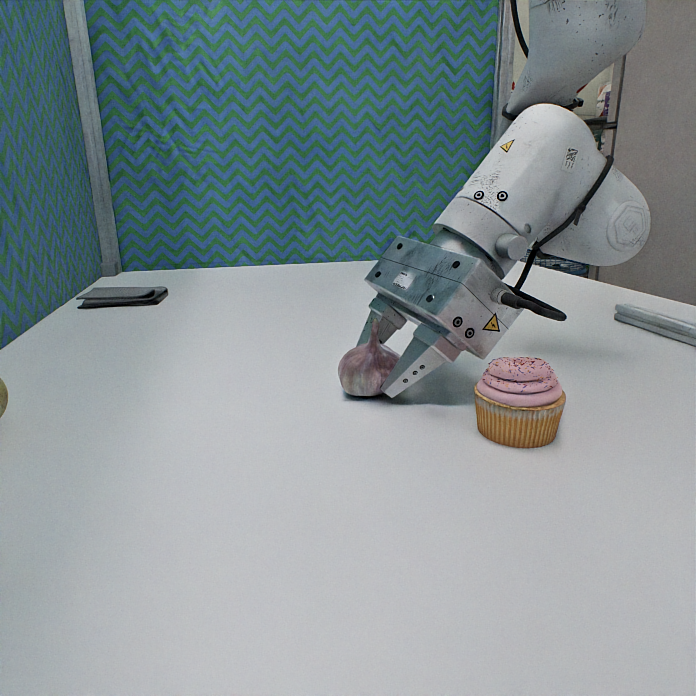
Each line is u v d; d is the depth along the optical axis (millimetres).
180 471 328
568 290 859
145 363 531
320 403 427
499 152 419
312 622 213
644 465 327
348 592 228
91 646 203
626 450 346
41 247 735
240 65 1056
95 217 1047
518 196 404
